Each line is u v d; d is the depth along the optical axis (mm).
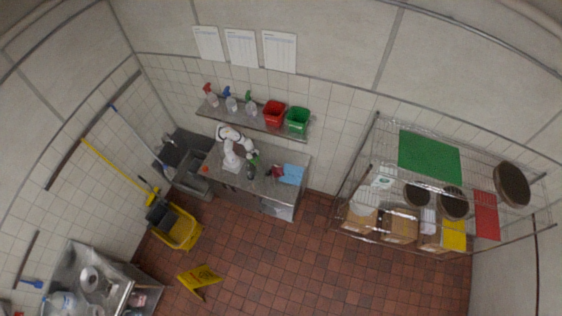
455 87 1030
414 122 1360
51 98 1072
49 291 1152
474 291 2019
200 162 2970
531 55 663
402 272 2326
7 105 757
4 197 816
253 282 2328
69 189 1383
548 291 1010
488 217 1465
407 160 1214
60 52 1025
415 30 887
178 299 2189
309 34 1121
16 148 880
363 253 2482
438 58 948
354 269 2383
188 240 2273
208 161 2131
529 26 575
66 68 1117
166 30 1375
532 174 1202
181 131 2696
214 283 2312
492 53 779
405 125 1413
